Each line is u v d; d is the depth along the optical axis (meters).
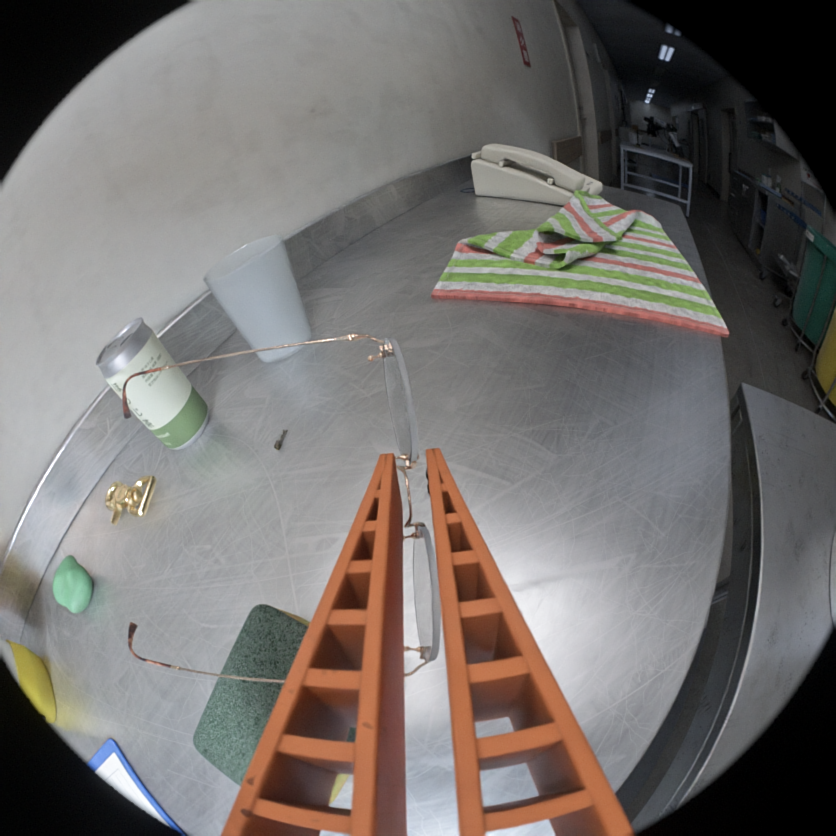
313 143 0.332
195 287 0.301
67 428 0.214
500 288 0.286
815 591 0.081
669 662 0.091
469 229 0.406
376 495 0.076
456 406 0.214
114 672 0.119
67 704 0.081
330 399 0.242
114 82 0.084
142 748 0.080
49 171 0.092
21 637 0.114
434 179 0.532
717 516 0.126
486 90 0.556
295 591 0.156
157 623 0.148
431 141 0.501
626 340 0.222
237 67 0.186
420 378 0.237
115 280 0.219
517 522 0.159
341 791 0.081
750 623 0.111
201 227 0.276
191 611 0.153
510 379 0.220
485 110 0.589
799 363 1.003
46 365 0.178
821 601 0.069
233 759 0.072
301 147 0.322
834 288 0.527
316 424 0.229
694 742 0.082
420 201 0.526
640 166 4.653
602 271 0.282
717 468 0.143
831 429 0.147
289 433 0.229
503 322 0.260
